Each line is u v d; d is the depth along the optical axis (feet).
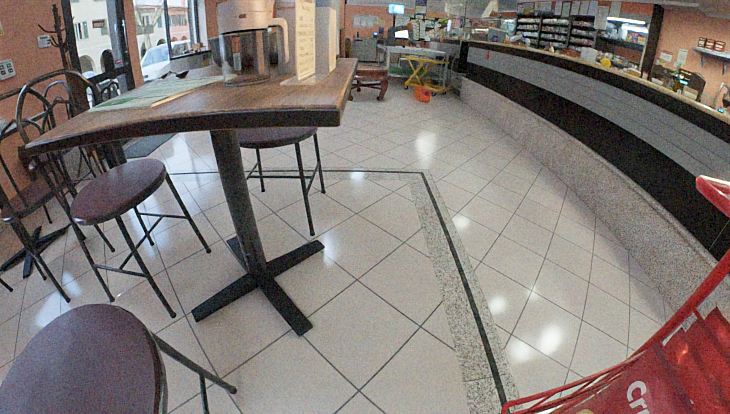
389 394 2.242
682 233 3.029
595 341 2.947
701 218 2.672
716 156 2.264
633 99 4.130
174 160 7.180
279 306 2.861
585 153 5.975
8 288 2.094
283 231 4.088
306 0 1.195
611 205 5.113
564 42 13.797
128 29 7.194
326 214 4.485
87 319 1.011
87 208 1.859
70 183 2.512
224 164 2.202
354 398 2.200
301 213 4.479
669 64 6.662
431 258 3.752
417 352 2.611
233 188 2.355
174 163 7.009
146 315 2.612
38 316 2.052
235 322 2.756
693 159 2.781
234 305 2.940
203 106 1.007
